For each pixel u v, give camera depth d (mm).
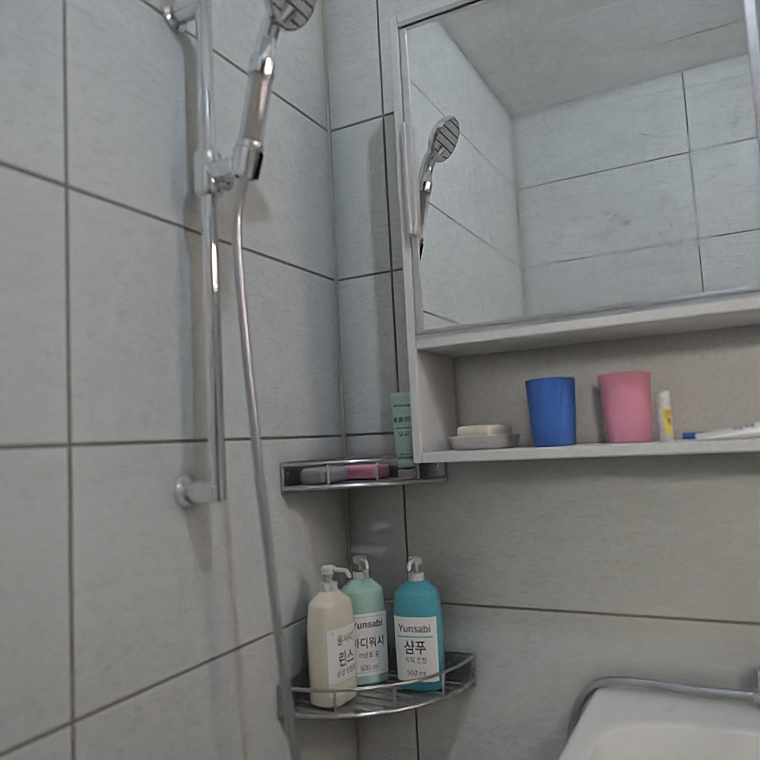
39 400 743
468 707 1163
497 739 1137
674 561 1029
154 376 893
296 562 1135
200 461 955
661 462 1045
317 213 1292
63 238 788
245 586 1017
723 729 876
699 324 960
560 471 1114
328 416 1264
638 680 1007
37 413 740
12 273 728
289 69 1249
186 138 988
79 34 834
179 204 963
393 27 1112
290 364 1170
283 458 1128
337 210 1339
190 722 896
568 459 1109
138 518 849
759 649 972
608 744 879
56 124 793
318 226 1291
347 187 1331
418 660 1111
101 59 861
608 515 1076
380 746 1233
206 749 917
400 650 1125
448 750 1175
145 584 850
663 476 1043
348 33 1349
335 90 1356
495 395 1164
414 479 1131
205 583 943
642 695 995
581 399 1098
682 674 1016
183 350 945
